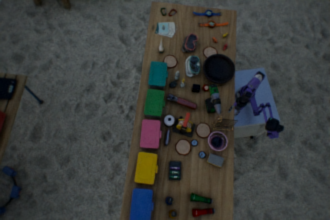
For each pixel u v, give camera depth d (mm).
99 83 3044
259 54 3246
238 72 2456
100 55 3161
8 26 3240
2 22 3255
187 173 2026
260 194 2715
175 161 2036
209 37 2427
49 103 2945
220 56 2273
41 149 2780
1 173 2689
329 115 3022
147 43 2382
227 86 2274
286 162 2831
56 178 2692
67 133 2844
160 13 2491
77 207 2612
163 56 2346
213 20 2488
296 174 2794
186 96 2230
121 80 3067
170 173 2005
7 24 3249
